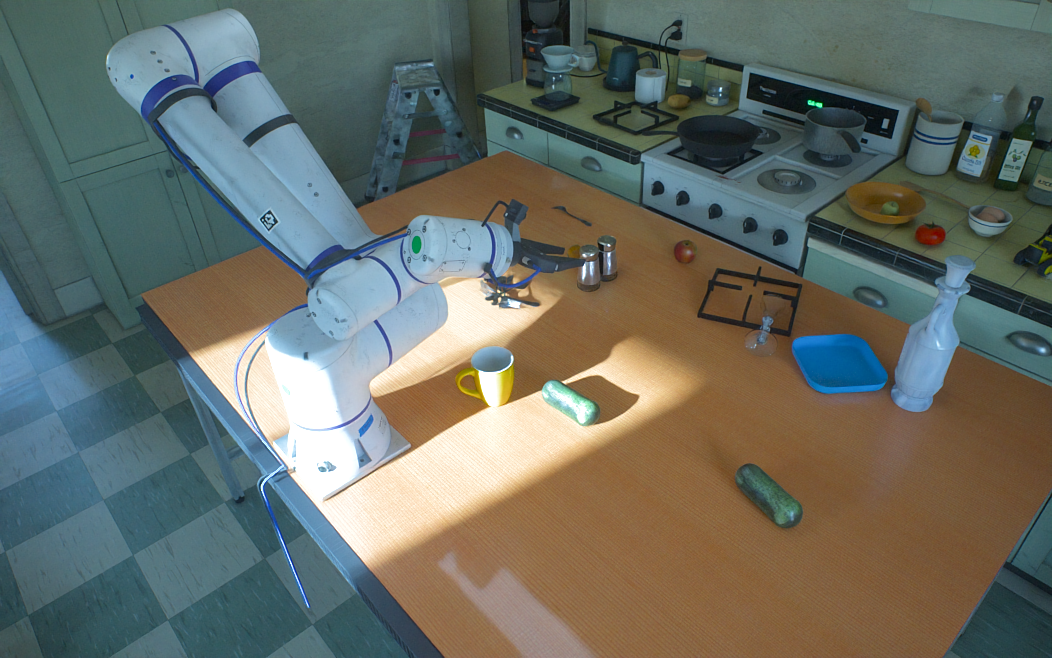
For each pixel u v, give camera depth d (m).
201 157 1.220
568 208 2.237
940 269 1.770
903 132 2.246
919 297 1.878
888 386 1.540
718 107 2.688
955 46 2.116
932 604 1.130
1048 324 1.633
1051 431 1.418
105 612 2.092
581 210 2.223
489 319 1.784
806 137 2.282
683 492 1.330
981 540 1.221
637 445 1.429
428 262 1.163
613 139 2.474
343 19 3.648
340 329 1.176
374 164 3.984
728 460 1.389
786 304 1.793
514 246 1.293
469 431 1.475
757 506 1.298
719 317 1.737
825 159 2.319
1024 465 1.350
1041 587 2.049
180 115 1.220
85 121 2.757
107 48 2.705
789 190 2.150
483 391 1.494
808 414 1.481
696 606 1.143
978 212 1.913
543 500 1.326
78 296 3.316
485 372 1.457
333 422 1.309
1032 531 1.916
